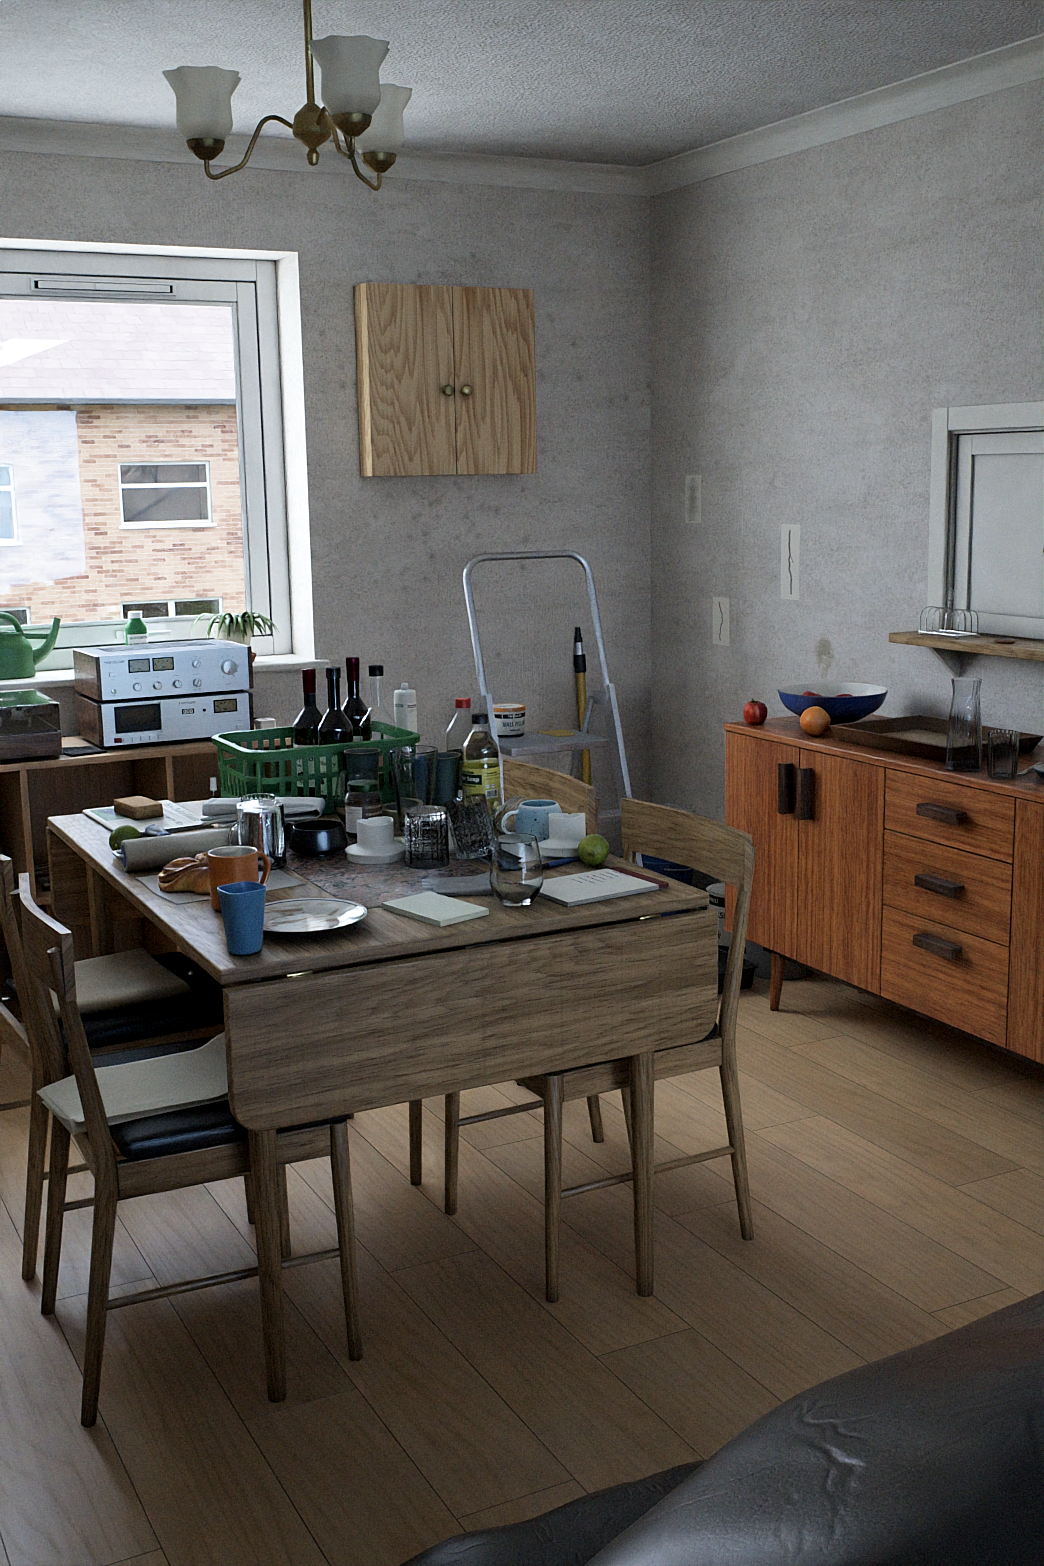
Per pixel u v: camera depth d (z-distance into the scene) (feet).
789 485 15.520
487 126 14.725
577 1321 9.211
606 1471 7.823
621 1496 5.586
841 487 14.830
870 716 14.505
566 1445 8.038
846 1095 12.457
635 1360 8.796
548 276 16.785
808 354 15.065
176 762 15.514
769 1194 10.780
